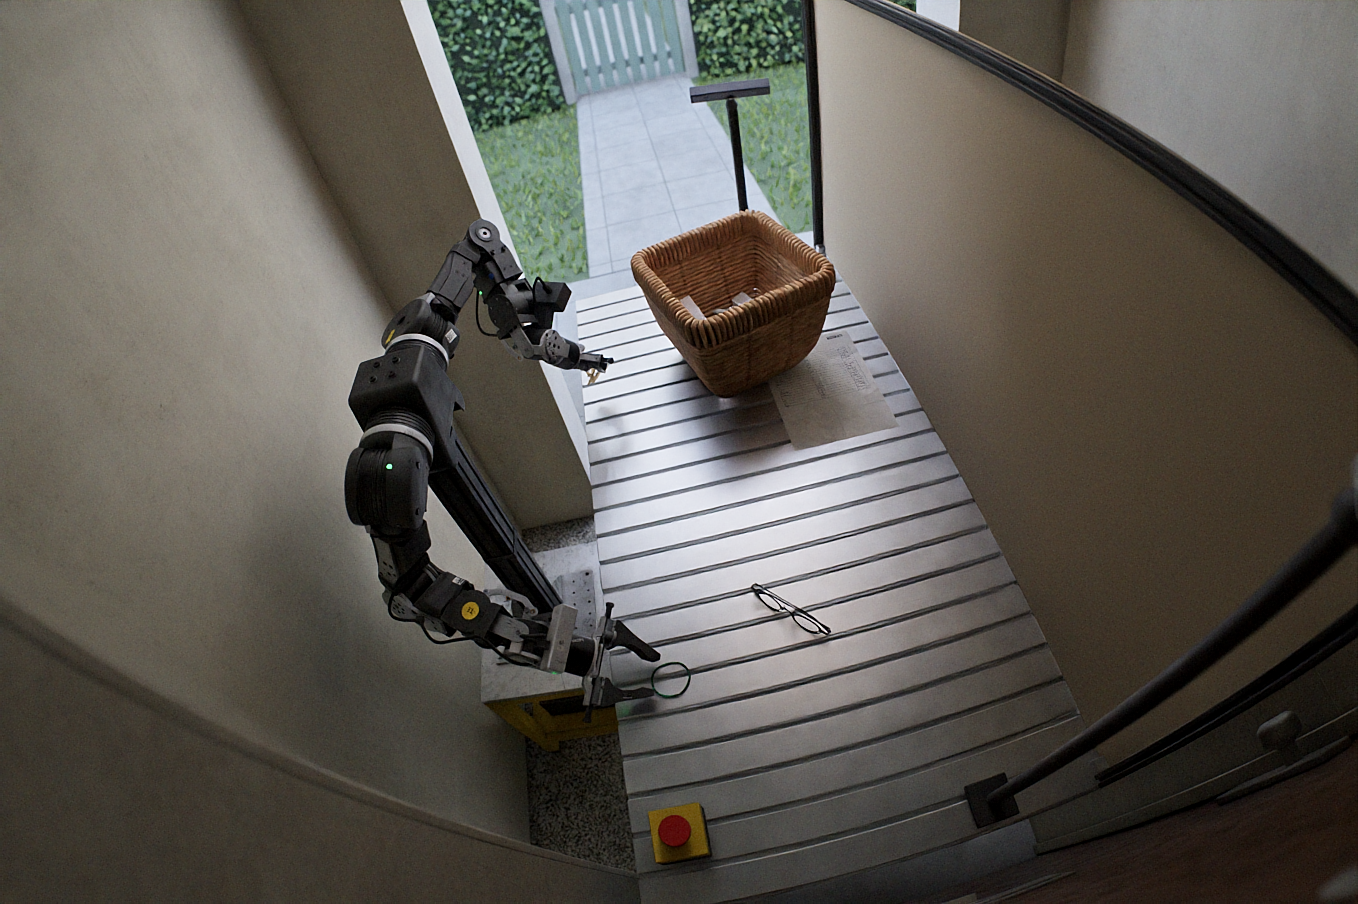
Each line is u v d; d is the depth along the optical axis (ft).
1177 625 1.723
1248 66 2.275
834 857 2.276
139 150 2.068
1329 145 1.961
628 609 3.244
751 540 3.397
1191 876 0.852
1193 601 1.633
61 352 1.625
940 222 2.921
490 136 15.832
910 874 4.114
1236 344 1.307
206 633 2.110
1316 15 1.752
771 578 3.223
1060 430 2.309
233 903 0.697
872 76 3.149
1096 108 1.575
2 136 1.349
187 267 2.374
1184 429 1.584
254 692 2.292
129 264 2.002
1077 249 1.922
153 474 2.012
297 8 2.959
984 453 3.062
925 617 2.916
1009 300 2.480
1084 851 2.626
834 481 3.586
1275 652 1.275
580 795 5.015
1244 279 1.227
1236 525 1.411
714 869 2.329
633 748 2.747
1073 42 3.614
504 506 6.625
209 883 0.671
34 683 0.515
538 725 4.902
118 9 1.865
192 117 2.439
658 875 2.376
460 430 5.773
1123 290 1.736
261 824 0.827
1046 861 3.035
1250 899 0.530
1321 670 1.506
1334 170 1.979
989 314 2.686
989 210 2.435
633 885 3.094
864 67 3.209
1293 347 1.115
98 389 1.786
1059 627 2.555
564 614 2.631
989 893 2.327
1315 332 1.038
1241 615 0.861
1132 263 1.658
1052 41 3.682
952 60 2.316
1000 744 2.467
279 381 3.025
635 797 2.626
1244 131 2.468
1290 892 0.466
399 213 4.121
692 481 3.732
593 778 5.104
